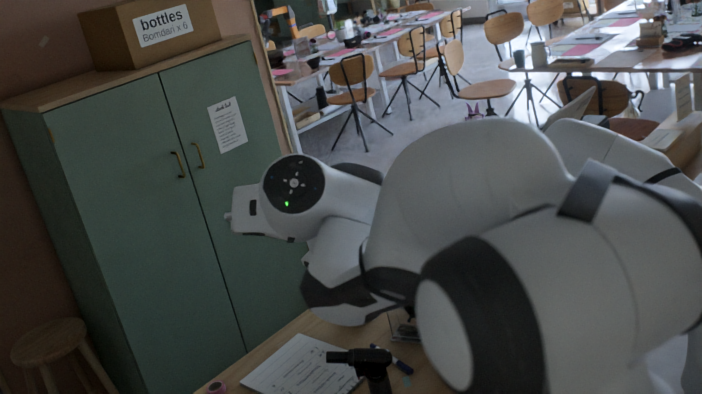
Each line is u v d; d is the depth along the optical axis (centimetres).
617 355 39.2
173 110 251.6
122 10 241.3
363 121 636.7
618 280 38.7
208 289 267.6
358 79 539.9
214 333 270.9
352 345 151.1
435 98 656.1
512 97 603.5
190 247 260.5
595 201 43.1
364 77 535.3
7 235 254.8
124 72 247.1
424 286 41.3
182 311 259.9
